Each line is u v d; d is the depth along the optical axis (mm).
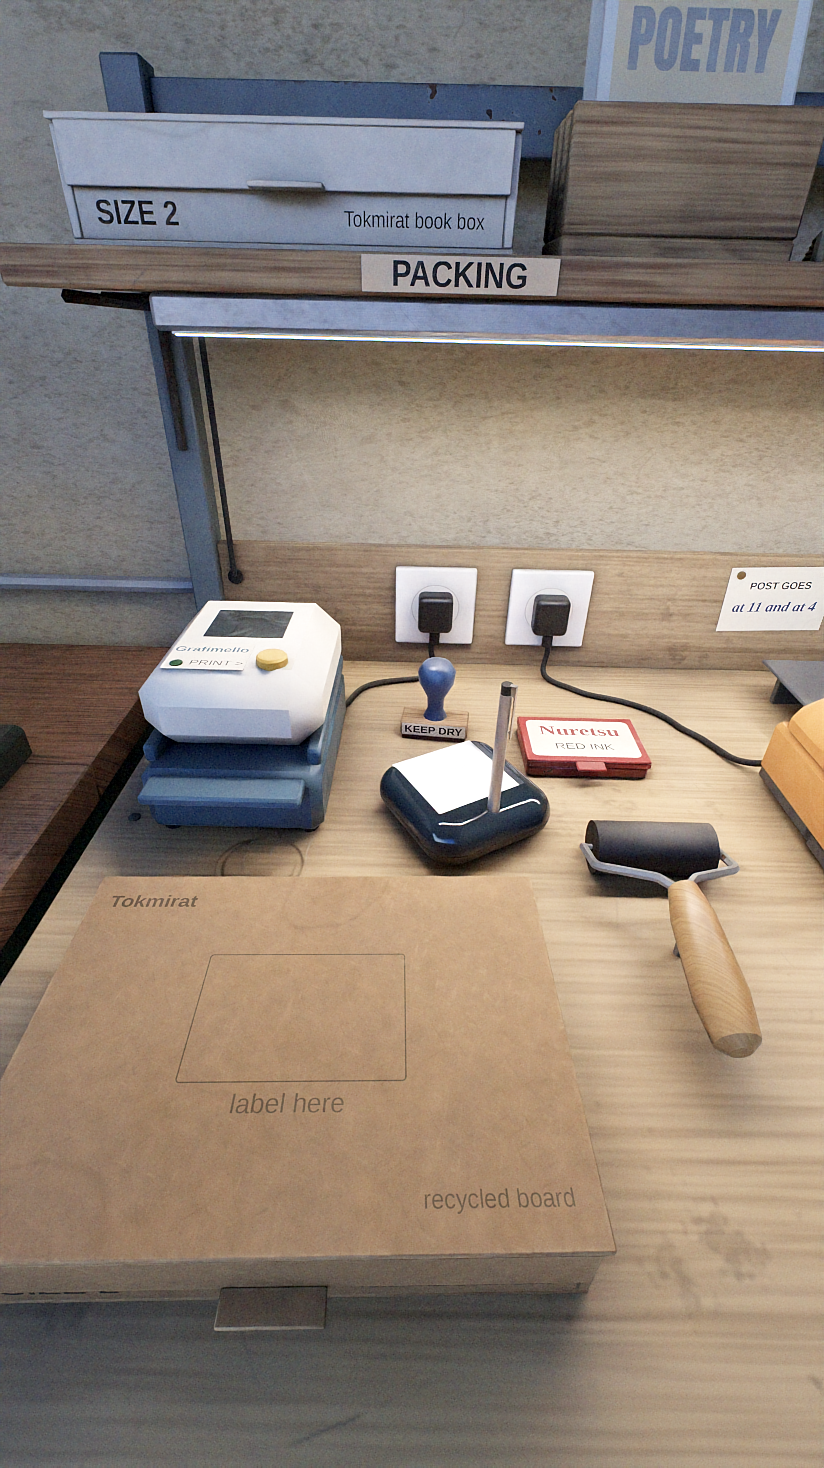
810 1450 230
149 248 358
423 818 459
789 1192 298
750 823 512
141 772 551
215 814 474
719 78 361
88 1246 230
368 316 377
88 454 665
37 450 664
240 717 444
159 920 351
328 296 374
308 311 376
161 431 652
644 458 659
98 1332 253
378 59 502
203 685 443
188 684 444
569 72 504
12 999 371
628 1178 301
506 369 617
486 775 504
